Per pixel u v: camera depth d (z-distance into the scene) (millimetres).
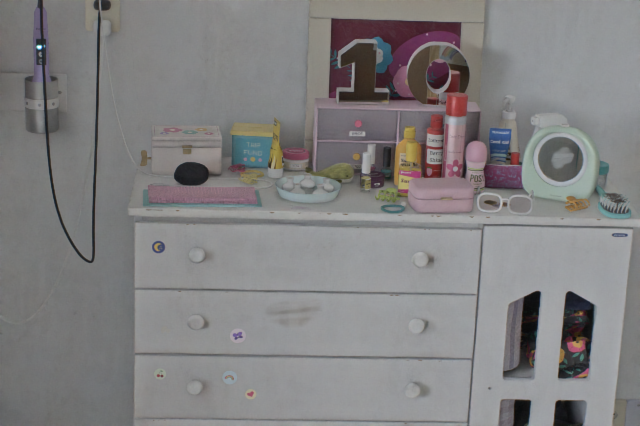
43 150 3393
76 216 3444
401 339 3136
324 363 3143
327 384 3158
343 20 3323
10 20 3300
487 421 3204
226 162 3351
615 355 3173
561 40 3379
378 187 3203
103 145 3397
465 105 3151
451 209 3051
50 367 3554
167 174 3234
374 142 3275
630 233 3091
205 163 3237
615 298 3133
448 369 3162
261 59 3356
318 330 3120
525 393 3189
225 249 3055
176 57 3344
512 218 3056
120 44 3329
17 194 3421
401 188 3147
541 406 3200
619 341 3163
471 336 3142
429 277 3097
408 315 3120
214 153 3233
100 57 3308
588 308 3320
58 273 3484
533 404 3197
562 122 3334
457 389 3177
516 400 3606
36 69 3280
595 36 3381
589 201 3175
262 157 3305
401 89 3362
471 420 3201
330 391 3163
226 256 3059
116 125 3384
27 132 3378
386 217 3041
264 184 3199
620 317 3147
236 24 3329
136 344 3107
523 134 3441
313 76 3337
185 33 3329
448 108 3154
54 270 3481
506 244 3084
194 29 3327
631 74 3412
